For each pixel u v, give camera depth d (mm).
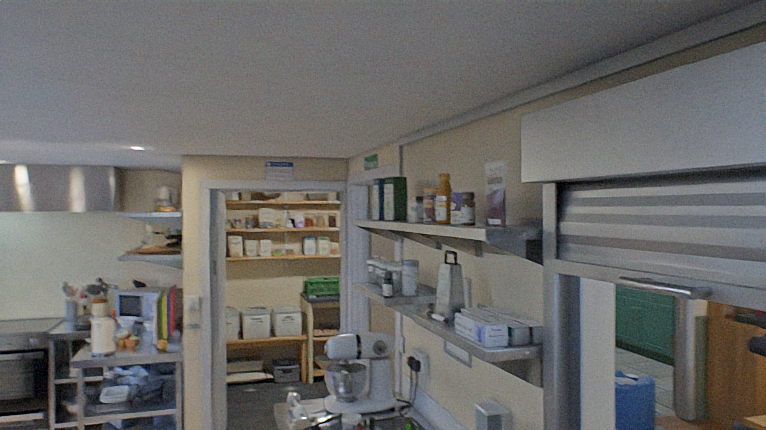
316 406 2738
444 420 2376
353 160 3910
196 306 3721
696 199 1063
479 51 1303
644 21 1097
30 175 4463
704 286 999
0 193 4405
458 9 1027
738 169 993
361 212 3970
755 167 962
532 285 1728
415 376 2738
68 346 4955
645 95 1065
